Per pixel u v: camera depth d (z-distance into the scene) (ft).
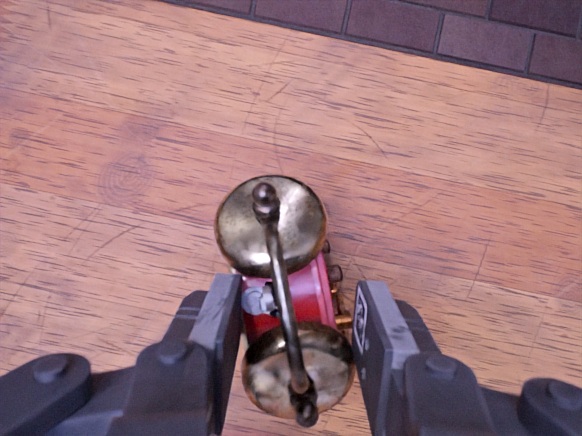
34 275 0.652
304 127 0.665
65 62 0.663
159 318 0.653
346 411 0.652
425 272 0.660
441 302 0.659
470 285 0.661
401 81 0.669
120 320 0.652
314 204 0.392
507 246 0.663
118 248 0.655
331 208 0.661
